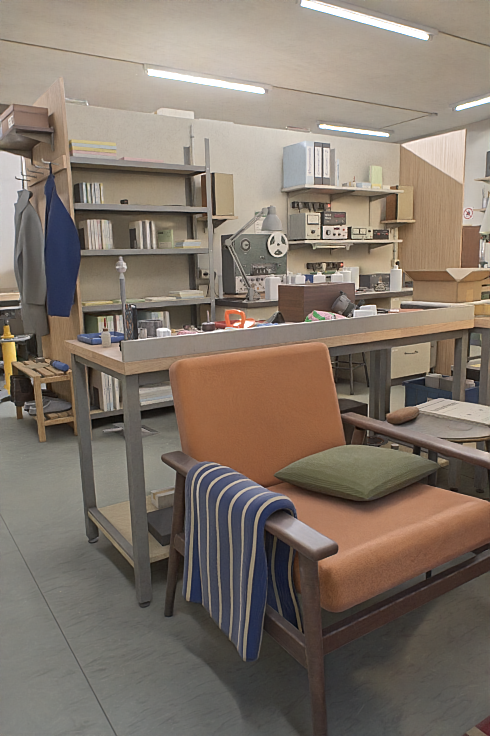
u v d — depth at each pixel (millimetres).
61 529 2356
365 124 7064
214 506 1281
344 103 6075
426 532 1288
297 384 1795
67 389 3805
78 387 2108
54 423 3551
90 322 3762
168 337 1689
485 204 6935
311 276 4498
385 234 4957
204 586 1377
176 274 4228
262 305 3843
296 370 1800
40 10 3664
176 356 1713
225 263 4104
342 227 4630
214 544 1301
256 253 4102
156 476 2911
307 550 1048
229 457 1635
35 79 5018
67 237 3286
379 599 1816
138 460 1716
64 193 3318
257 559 1166
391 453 1600
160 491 2240
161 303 3855
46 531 2342
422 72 5115
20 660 1580
